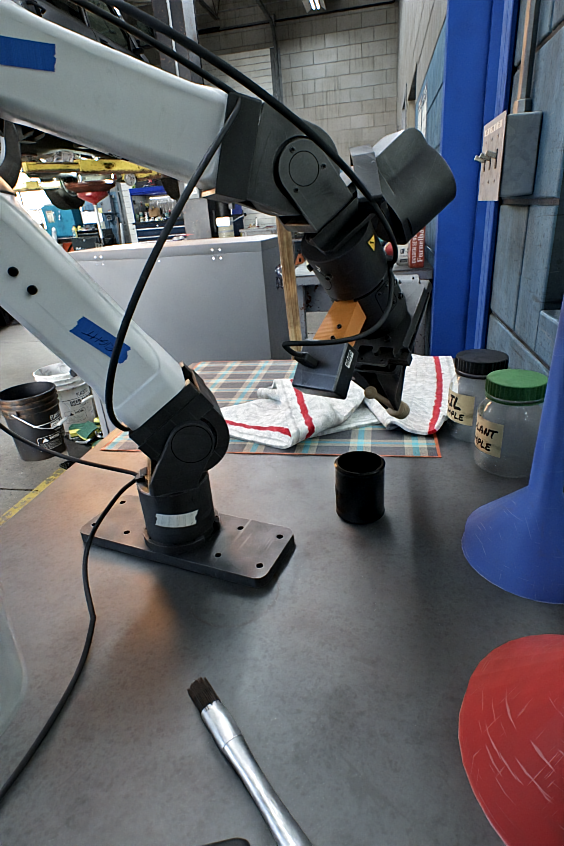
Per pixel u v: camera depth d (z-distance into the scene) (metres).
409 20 4.267
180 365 0.413
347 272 0.370
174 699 0.302
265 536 0.429
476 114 1.655
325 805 0.242
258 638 0.340
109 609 0.377
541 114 0.663
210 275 1.244
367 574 0.391
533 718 0.231
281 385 0.692
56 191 6.530
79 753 0.276
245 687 0.306
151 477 0.380
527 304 0.729
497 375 0.499
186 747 0.274
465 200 1.767
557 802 0.209
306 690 0.301
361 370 0.455
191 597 0.382
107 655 0.337
